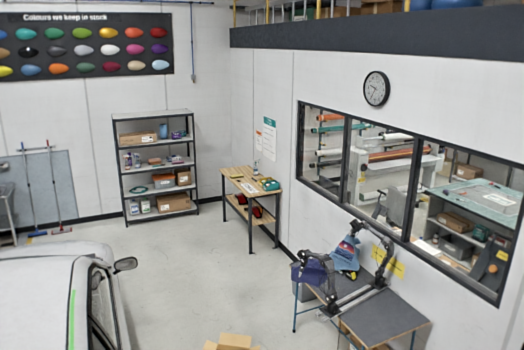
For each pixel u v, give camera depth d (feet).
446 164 27.143
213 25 19.724
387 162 20.801
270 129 17.014
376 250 11.284
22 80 16.606
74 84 17.686
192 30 19.340
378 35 10.012
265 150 17.807
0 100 16.501
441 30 8.167
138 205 20.825
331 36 11.947
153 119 19.831
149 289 14.471
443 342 9.241
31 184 18.095
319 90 13.040
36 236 18.193
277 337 12.163
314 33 12.804
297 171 15.397
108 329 8.112
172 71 19.458
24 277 6.964
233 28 19.585
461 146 8.219
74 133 18.324
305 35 13.341
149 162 19.582
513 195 16.262
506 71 6.971
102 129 18.855
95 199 19.701
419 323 9.254
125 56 18.256
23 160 17.633
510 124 7.047
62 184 18.746
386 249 10.107
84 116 18.303
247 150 19.968
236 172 18.890
